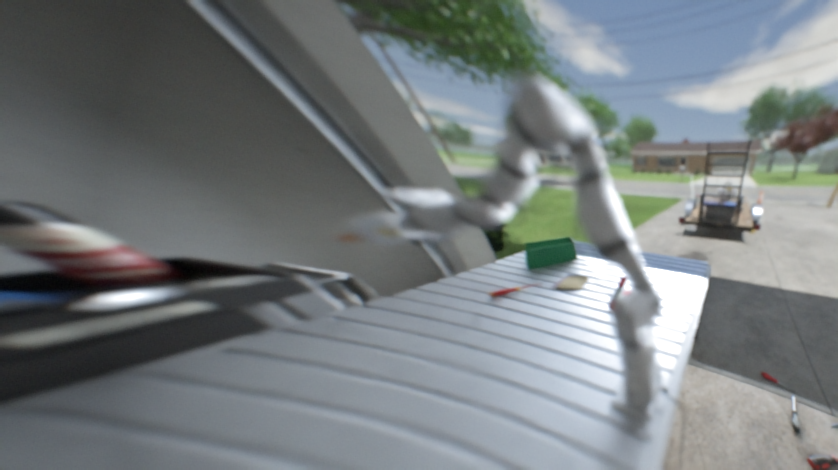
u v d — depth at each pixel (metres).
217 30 0.945
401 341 0.745
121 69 0.988
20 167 0.933
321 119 1.064
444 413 0.545
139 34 1.003
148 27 1.010
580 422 0.506
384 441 0.515
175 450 0.562
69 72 0.955
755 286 2.350
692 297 0.963
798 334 1.708
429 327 0.794
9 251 0.940
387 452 0.499
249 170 1.099
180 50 1.033
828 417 1.185
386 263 1.365
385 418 0.553
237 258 1.107
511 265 1.228
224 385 0.673
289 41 1.018
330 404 0.596
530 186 0.480
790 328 1.759
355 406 0.584
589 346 0.712
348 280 1.031
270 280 0.851
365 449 0.509
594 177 0.395
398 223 0.531
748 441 1.062
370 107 1.107
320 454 0.515
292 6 1.003
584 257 1.351
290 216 1.159
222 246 1.087
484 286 1.026
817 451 1.059
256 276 0.903
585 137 0.409
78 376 0.747
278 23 0.995
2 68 0.921
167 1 1.029
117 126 0.985
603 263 1.276
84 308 0.774
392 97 1.152
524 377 0.607
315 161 1.185
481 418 0.527
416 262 1.454
